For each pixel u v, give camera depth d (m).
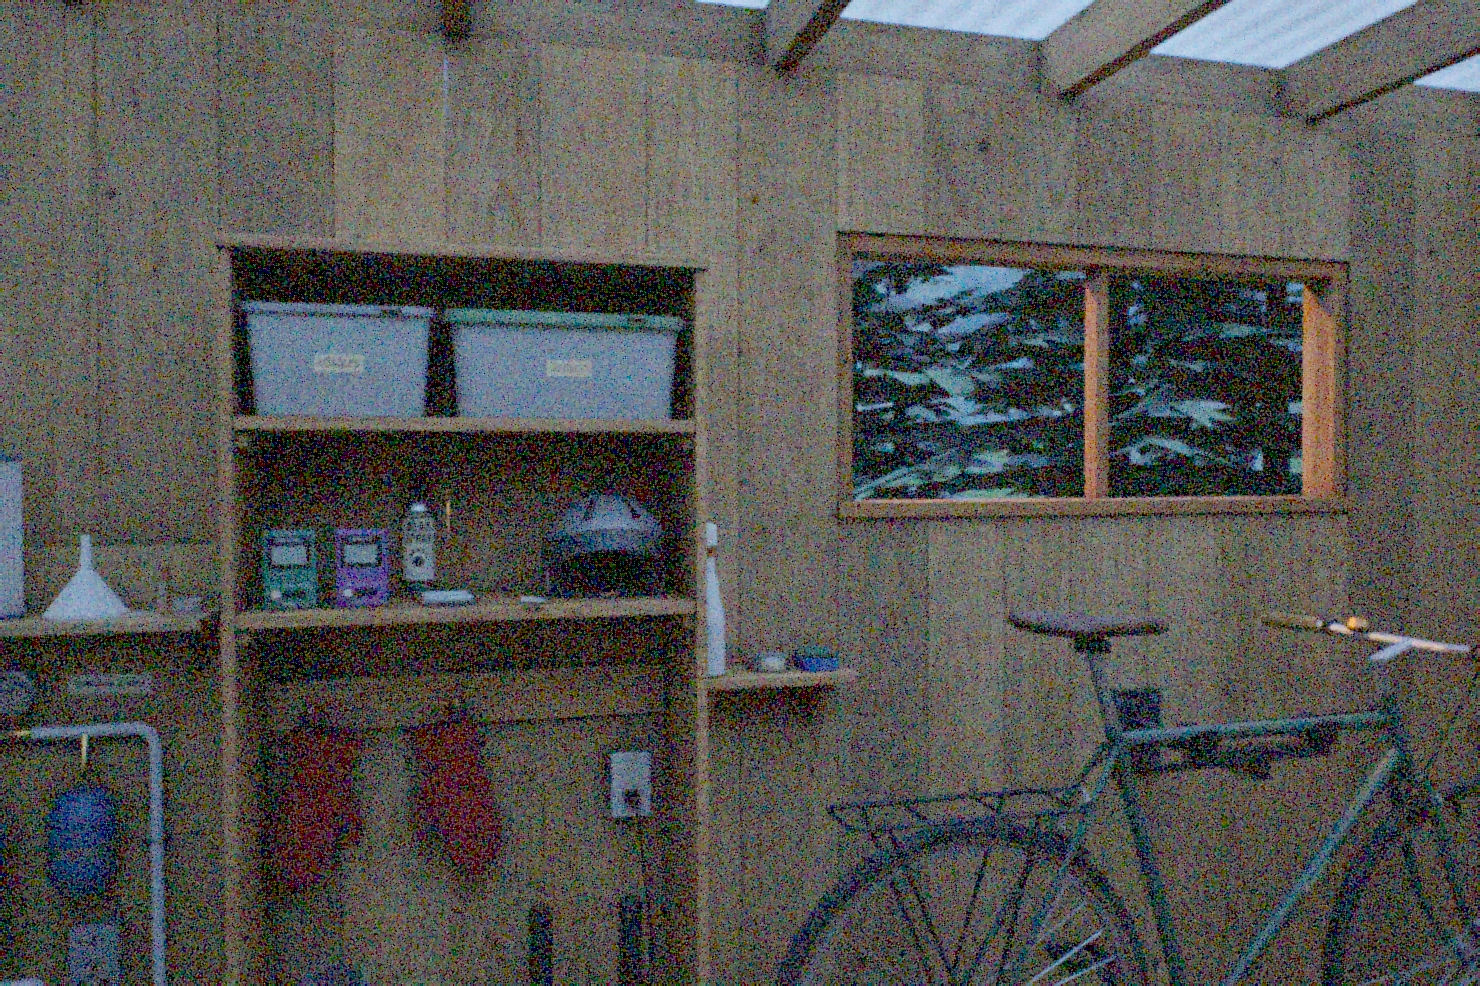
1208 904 2.350
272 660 1.854
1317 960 2.428
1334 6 2.130
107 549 1.761
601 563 1.960
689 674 1.823
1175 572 2.315
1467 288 2.506
